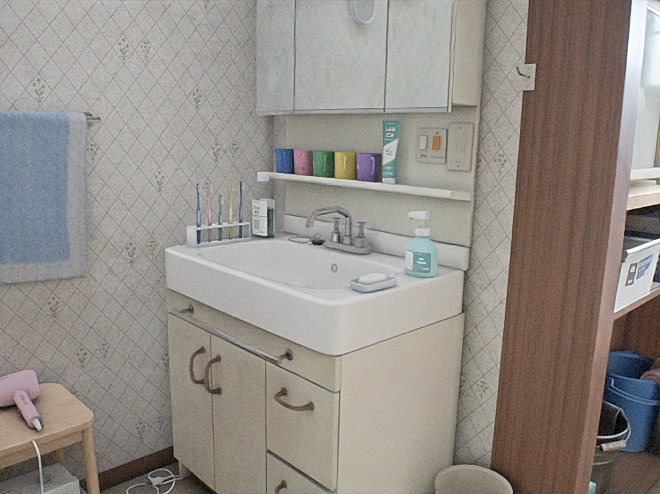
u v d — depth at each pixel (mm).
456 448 1598
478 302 1491
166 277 1685
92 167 1606
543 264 1345
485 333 1486
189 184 1830
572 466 1347
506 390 1459
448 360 1502
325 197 1846
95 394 1717
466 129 1428
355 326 1217
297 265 1799
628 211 2225
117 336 1739
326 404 1236
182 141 1788
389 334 1303
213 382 1582
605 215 1226
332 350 1197
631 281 1403
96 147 1605
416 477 1488
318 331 1205
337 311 1180
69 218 1507
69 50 1511
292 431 1339
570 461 1349
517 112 1347
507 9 1331
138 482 1825
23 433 1307
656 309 2314
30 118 1402
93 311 1674
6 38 1400
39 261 1471
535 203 1342
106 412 1751
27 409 1348
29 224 1440
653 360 2123
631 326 2397
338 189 1798
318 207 1876
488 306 1470
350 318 1203
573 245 1286
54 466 1462
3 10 1384
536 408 1401
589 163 1238
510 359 1440
